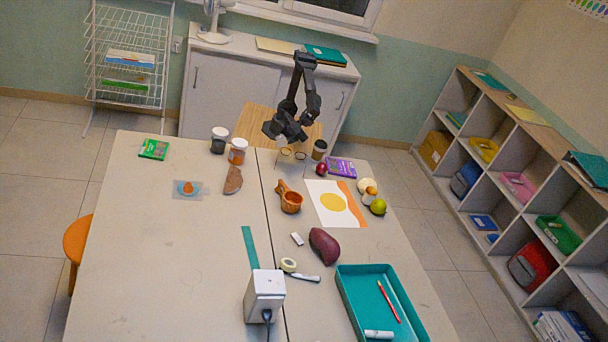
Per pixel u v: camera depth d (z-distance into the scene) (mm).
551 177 2360
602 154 2379
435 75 3373
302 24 2789
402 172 3506
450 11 3021
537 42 2915
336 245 1389
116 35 2708
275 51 2661
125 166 1518
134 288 1136
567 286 2400
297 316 1211
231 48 2548
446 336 1305
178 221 1375
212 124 2841
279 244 1419
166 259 1242
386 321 1284
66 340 968
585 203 2446
